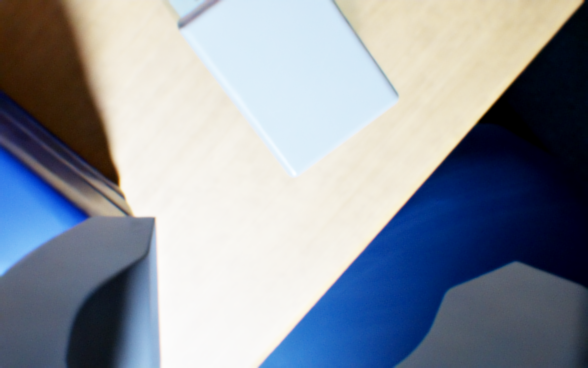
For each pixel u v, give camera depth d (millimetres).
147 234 274
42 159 406
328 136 434
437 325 238
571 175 839
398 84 473
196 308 485
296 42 419
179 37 446
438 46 471
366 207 487
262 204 476
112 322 254
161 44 445
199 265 479
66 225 397
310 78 425
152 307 275
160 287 478
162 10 441
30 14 430
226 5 409
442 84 477
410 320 827
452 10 468
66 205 395
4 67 434
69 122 447
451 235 812
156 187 463
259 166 471
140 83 448
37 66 437
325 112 430
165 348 487
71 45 437
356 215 488
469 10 469
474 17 471
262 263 485
